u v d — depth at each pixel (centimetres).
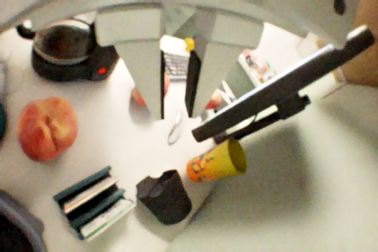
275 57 226.9
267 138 48.9
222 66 5.3
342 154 15.7
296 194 17.7
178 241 23.3
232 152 33.5
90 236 11.3
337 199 10.6
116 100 28.9
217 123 21.7
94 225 13.8
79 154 19.4
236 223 20.7
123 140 26.5
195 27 5.2
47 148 11.6
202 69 5.3
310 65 12.4
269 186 24.6
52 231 10.9
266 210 19.2
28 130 9.6
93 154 21.2
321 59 11.3
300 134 34.0
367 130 13.0
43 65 14.9
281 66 226.4
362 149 12.0
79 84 23.5
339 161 15.3
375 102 14.0
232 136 48.1
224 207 27.3
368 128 13.0
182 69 49.7
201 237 21.6
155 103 6.2
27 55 15.2
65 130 13.8
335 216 9.0
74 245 12.2
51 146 12.2
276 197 20.5
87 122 22.5
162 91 5.9
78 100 22.5
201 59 5.2
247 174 35.0
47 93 17.9
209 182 38.3
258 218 18.7
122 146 25.9
